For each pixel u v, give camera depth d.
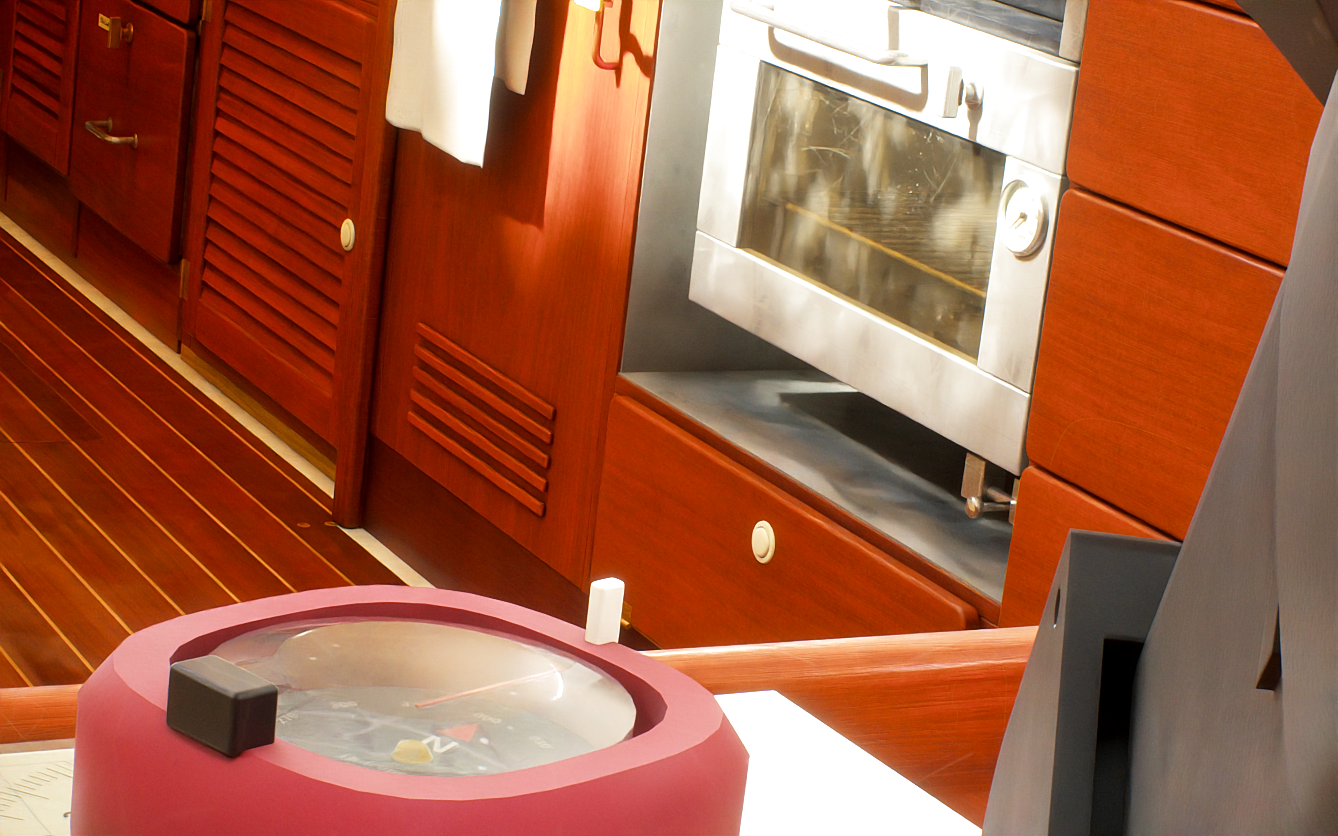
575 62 2.761
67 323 3.859
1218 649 0.193
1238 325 1.941
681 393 2.663
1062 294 2.104
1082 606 0.237
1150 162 2.016
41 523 3.098
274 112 3.435
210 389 3.645
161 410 3.536
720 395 2.671
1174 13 1.989
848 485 2.451
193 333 3.662
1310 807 0.156
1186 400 1.989
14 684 2.671
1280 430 0.167
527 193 2.850
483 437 2.933
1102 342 2.066
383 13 3.071
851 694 0.593
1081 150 2.081
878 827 0.499
